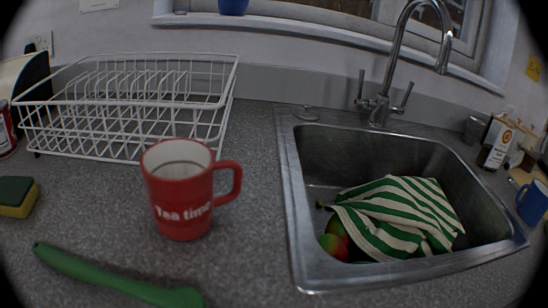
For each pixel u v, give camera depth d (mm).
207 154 294
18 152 356
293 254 294
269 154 474
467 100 710
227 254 287
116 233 278
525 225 360
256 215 346
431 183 545
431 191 521
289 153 480
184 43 609
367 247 447
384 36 759
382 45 601
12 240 206
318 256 297
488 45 723
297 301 245
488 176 521
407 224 424
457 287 254
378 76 674
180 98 641
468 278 265
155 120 487
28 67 387
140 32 578
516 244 310
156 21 546
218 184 388
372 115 638
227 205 354
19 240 212
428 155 660
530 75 626
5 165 314
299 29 581
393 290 259
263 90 673
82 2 494
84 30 546
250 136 519
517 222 363
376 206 486
